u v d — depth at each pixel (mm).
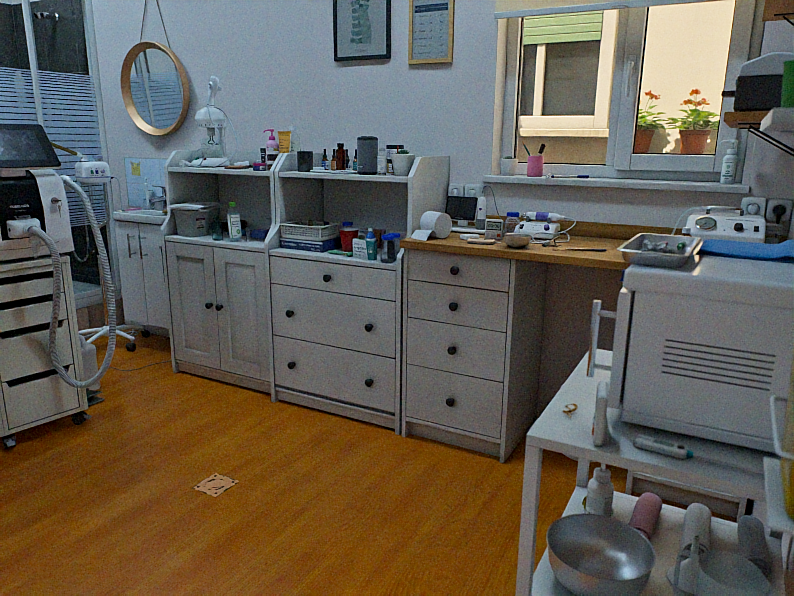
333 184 3051
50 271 2644
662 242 1048
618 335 940
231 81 3241
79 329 3807
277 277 2787
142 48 3427
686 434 925
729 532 1230
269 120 3180
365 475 2330
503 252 2206
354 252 2616
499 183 2672
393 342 2564
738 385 875
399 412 2623
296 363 2844
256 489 2230
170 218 3148
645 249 950
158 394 3039
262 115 3194
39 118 3422
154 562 1844
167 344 3767
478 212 2555
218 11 3183
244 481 2281
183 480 2283
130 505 2126
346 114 2957
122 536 1961
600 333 2605
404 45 2741
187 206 3078
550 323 2699
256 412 2852
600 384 926
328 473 2341
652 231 2401
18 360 2457
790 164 2158
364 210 2999
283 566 1832
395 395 2613
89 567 1819
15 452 2472
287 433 2653
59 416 2621
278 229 2818
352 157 2962
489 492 2226
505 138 2734
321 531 1997
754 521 1200
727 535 1220
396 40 2754
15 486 2233
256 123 3223
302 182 2929
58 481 2268
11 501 2142
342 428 2704
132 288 3584
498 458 2464
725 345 872
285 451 2501
